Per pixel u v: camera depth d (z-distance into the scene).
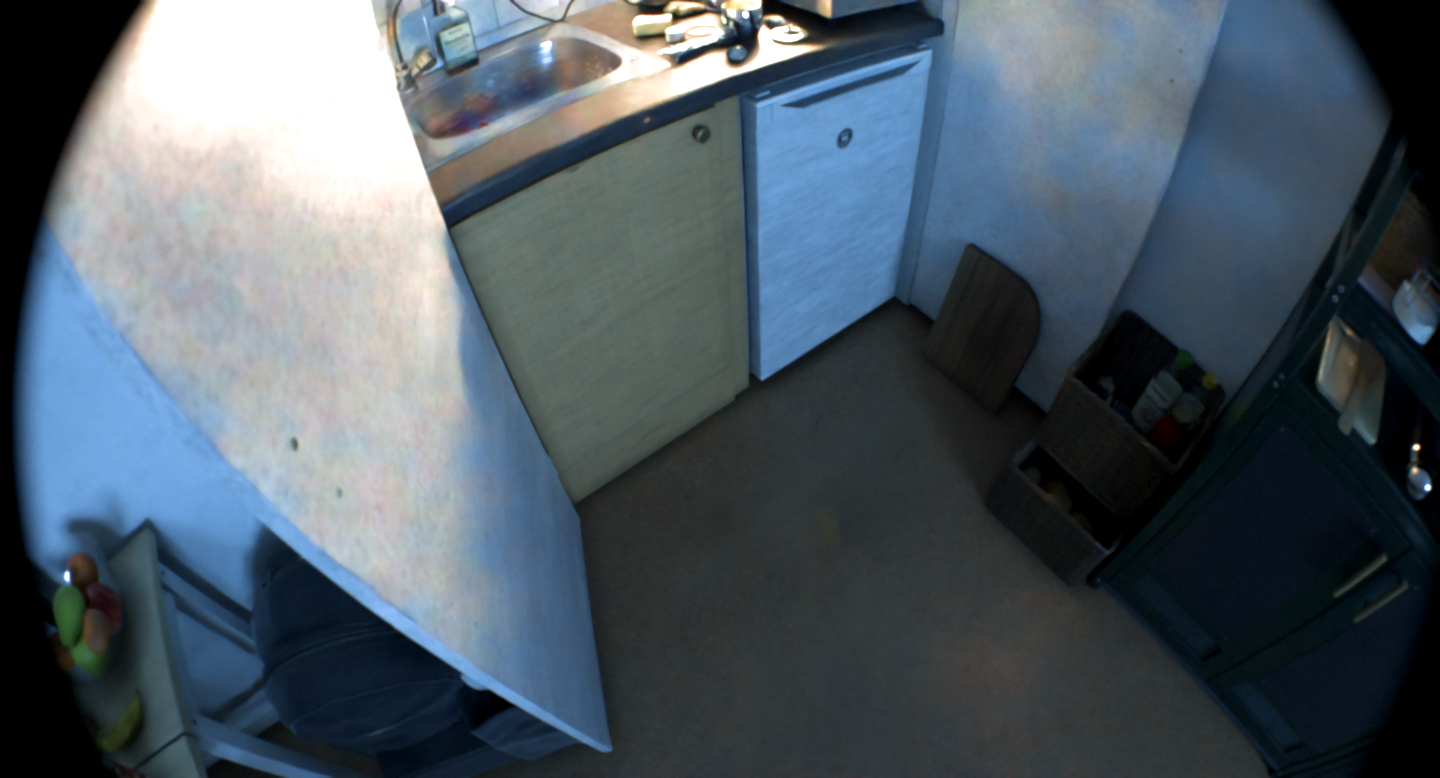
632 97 0.940
